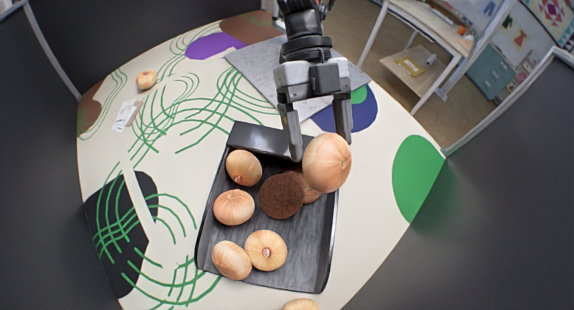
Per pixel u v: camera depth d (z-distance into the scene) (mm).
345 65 240
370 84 694
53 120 279
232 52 653
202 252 337
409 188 510
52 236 162
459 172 407
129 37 528
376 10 3315
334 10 2774
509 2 607
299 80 223
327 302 354
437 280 201
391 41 2539
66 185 283
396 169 533
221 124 518
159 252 346
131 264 315
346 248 416
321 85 214
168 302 298
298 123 252
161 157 449
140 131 472
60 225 203
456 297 143
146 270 319
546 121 131
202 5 669
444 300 156
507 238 129
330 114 587
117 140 445
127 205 375
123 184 395
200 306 312
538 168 125
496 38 1965
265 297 345
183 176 437
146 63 609
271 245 337
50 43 217
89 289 192
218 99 557
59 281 122
